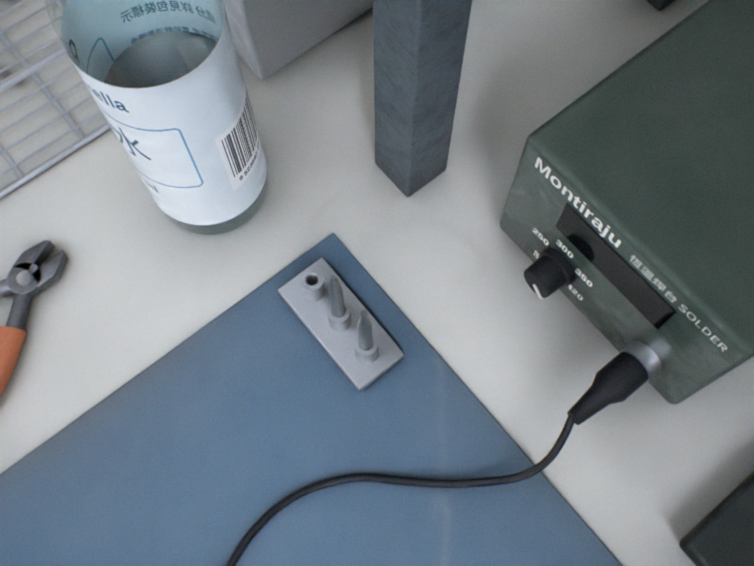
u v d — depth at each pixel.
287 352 0.420
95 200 0.454
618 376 0.377
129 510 0.392
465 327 0.426
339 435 0.404
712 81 0.362
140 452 0.402
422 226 0.447
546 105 0.475
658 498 0.394
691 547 0.372
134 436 0.405
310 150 0.465
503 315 0.428
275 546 0.385
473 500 0.392
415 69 0.342
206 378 0.415
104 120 0.473
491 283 0.435
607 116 0.356
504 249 0.442
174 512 0.391
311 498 0.393
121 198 0.455
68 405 0.413
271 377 0.415
